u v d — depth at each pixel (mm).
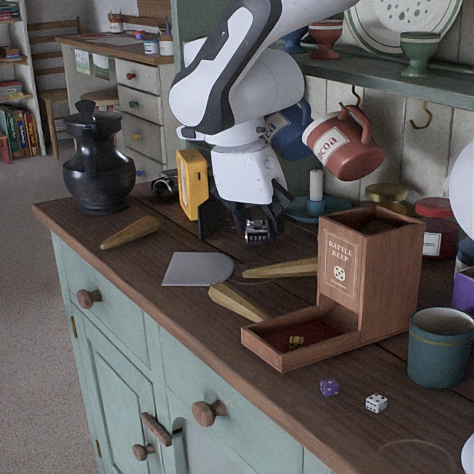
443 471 649
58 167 4342
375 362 829
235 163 1064
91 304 1223
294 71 924
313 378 802
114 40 3675
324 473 754
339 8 766
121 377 1319
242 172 1066
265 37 777
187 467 1226
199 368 957
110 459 1582
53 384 2179
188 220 1269
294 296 990
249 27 771
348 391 776
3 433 1952
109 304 1210
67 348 2377
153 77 3091
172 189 1348
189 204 1245
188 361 983
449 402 750
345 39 1199
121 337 1210
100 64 3717
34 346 2392
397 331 884
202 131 911
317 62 1034
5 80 4584
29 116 4460
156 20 3773
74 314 1432
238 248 1148
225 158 1070
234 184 1091
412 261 841
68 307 1460
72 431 1960
